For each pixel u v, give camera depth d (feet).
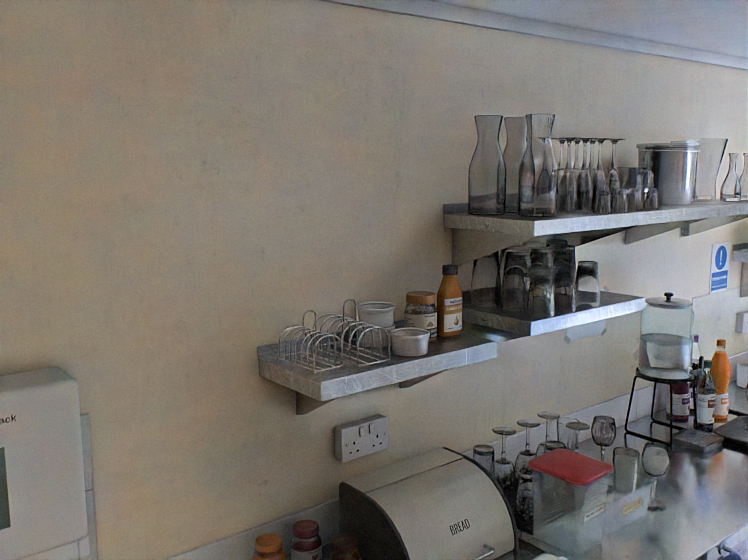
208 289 5.071
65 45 4.300
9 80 4.135
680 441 7.998
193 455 5.150
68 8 4.287
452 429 6.824
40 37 4.210
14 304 4.292
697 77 8.849
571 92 7.348
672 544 5.963
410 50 5.962
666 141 8.579
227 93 4.987
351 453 5.925
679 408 8.806
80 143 4.419
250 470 5.466
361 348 5.509
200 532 5.259
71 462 4.216
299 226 5.484
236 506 5.426
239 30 4.988
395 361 5.272
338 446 5.905
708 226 8.836
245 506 5.476
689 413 9.025
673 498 6.770
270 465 5.575
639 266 8.530
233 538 5.411
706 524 6.288
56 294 4.435
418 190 6.199
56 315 4.449
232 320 5.219
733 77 9.410
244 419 5.380
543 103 7.095
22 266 4.295
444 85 6.245
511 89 6.783
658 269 8.805
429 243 6.354
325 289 5.706
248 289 5.272
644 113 8.219
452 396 6.770
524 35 6.807
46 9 4.213
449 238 6.501
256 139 5.169
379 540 5.394
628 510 6.195
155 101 4.679
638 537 6.074
